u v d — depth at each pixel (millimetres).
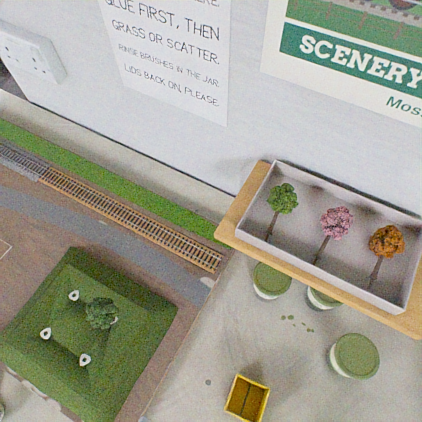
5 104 874
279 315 609
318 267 482
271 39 392
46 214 690
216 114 549
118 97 659
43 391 533
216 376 564
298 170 533
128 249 650
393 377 558
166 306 581
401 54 334
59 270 602
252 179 559
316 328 597
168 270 628
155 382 540
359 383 555
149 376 544
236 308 616
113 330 548
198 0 400
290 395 548
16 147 771
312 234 507
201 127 601
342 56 366
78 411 513
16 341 543
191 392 553
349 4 322
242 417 501
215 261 630
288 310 613
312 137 486
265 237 506
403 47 328
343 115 429
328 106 429
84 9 511
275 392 551
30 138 786
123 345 537
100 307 485
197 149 666
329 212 485
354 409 538
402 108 379
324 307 569
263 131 528
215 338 592
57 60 651
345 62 370
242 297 625
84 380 514
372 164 470
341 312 609
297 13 353
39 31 616
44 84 772
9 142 782
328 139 474
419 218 508
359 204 523
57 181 722
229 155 627
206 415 537
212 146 632
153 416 538
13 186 724
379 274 476
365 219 517
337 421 530
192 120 598
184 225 671
